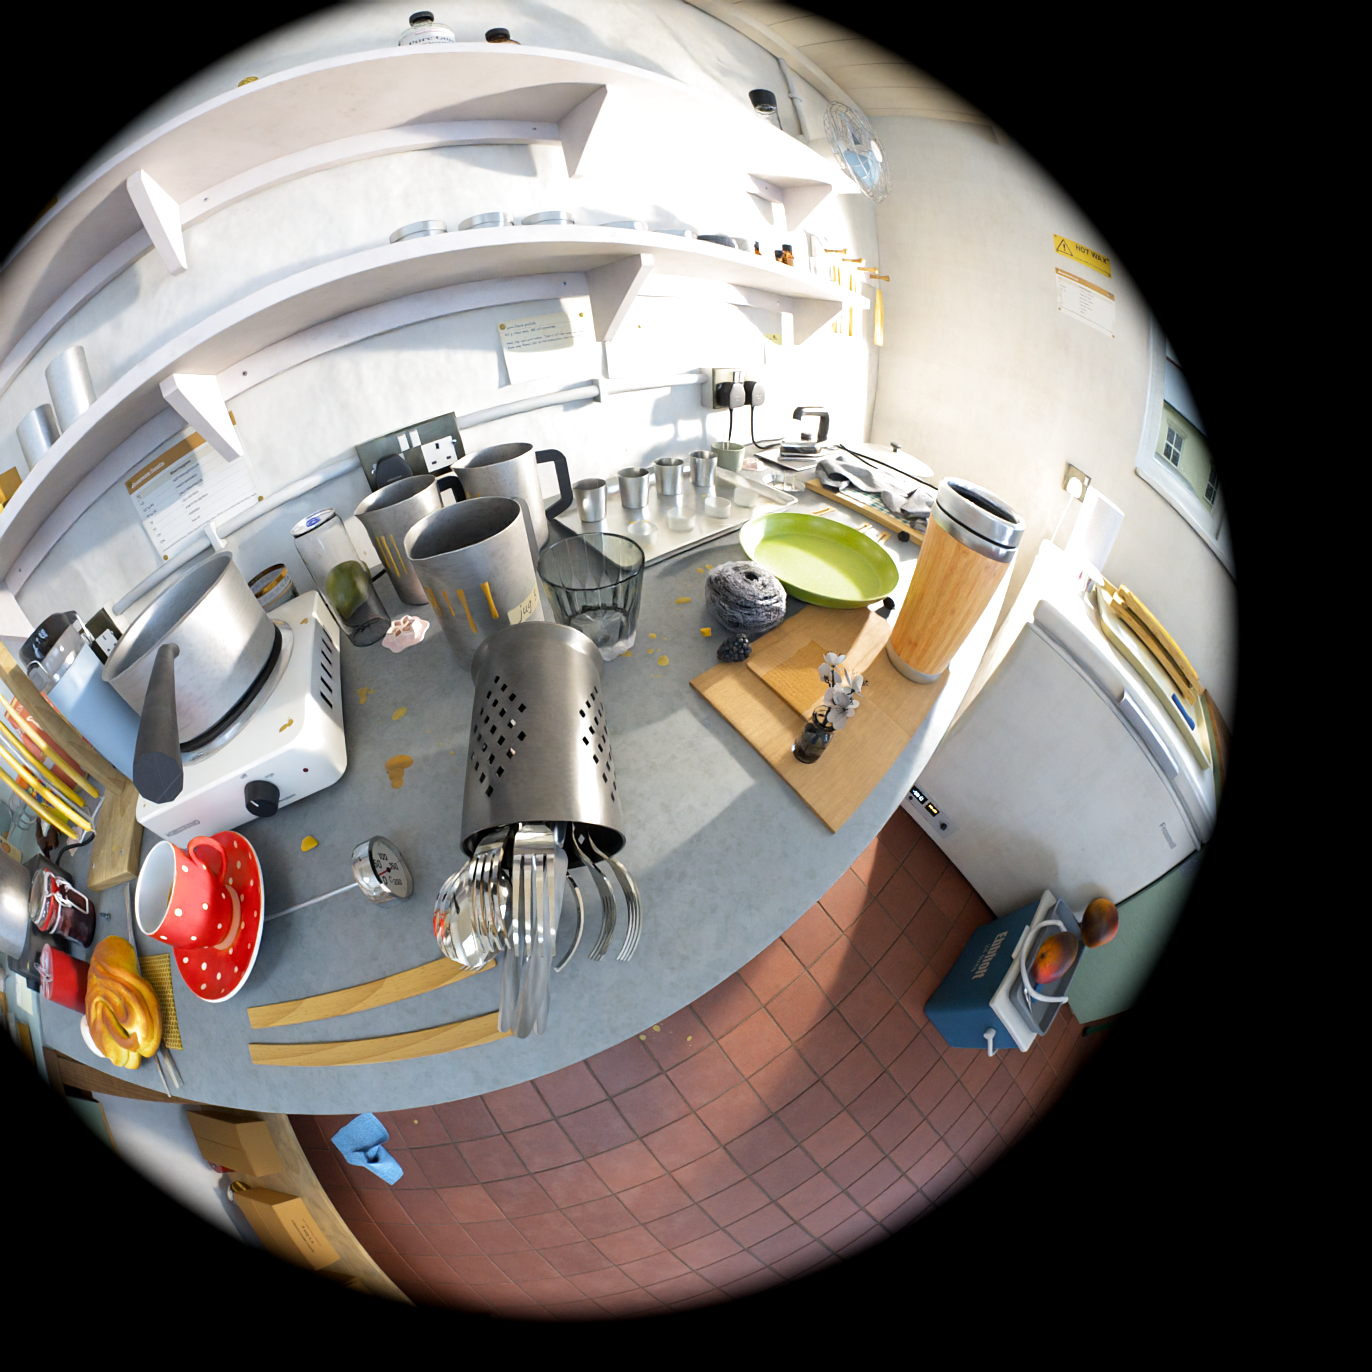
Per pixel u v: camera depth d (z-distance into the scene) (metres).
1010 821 0.457
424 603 0.460
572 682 0.224
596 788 0.178
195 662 0.215
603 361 0.538
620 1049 0.600
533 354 0.485
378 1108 0.097
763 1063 0.482
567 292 0.423
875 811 0.199
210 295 0.210
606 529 0.521
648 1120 0.426
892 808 0.196
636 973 0.166
